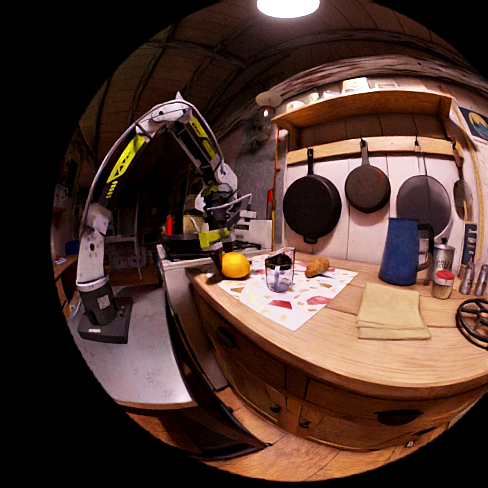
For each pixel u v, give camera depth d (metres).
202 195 0.350
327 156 0.671
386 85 0.347
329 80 0.559
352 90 0.425
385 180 0.503
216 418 0.063
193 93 1.293
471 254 0.258
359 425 0.102
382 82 0.423
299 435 0.231
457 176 0.332
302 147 0.768
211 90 1.436
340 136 0.636
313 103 0.517
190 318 0.469
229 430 0.062
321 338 0.188
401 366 0.103
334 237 0.701
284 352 0.169
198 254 0.539
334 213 0.643
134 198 2.237
